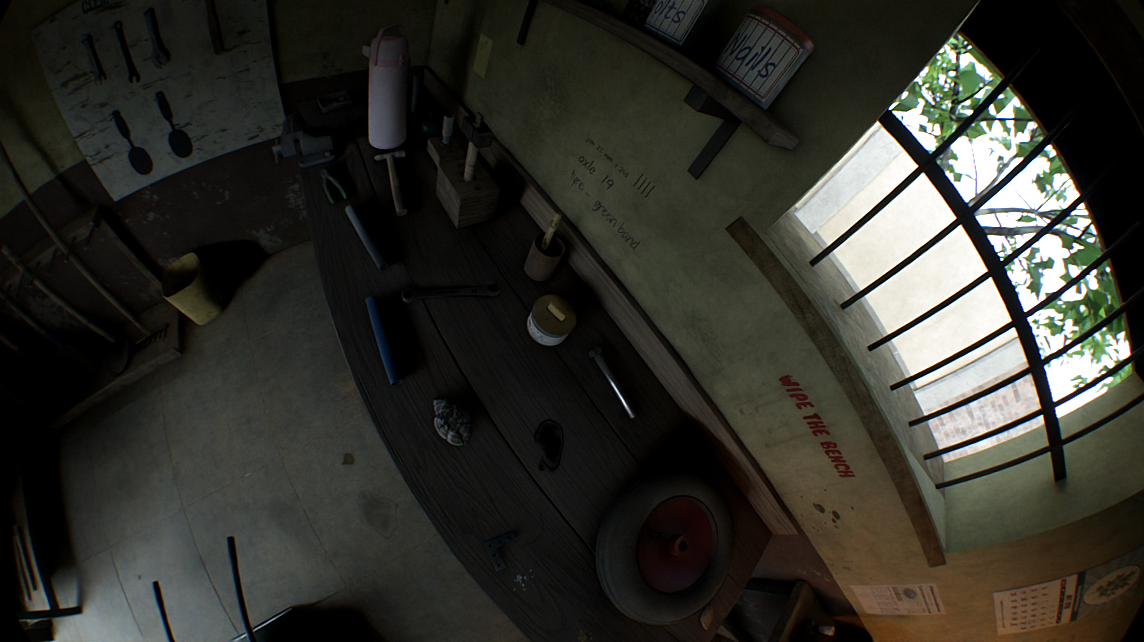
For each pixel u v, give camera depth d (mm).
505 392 604
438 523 422
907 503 330
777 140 261
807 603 531
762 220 452
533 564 437
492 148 920
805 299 438
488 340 650
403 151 820
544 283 789
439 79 1049
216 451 698
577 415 635
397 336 571
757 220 459
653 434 674
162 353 663
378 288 604
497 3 650
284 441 890
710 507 539
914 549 312
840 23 222
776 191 414
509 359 646
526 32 628
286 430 917
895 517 355
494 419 566
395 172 769
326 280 557
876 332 533
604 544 451
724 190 483
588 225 775
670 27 294
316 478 886
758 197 441
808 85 302
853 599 448
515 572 419
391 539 896
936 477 365
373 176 758
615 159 630
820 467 492
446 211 788
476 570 398
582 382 682
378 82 639
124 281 519
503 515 472
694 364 685
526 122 786
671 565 467
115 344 490
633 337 775
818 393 464
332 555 752
